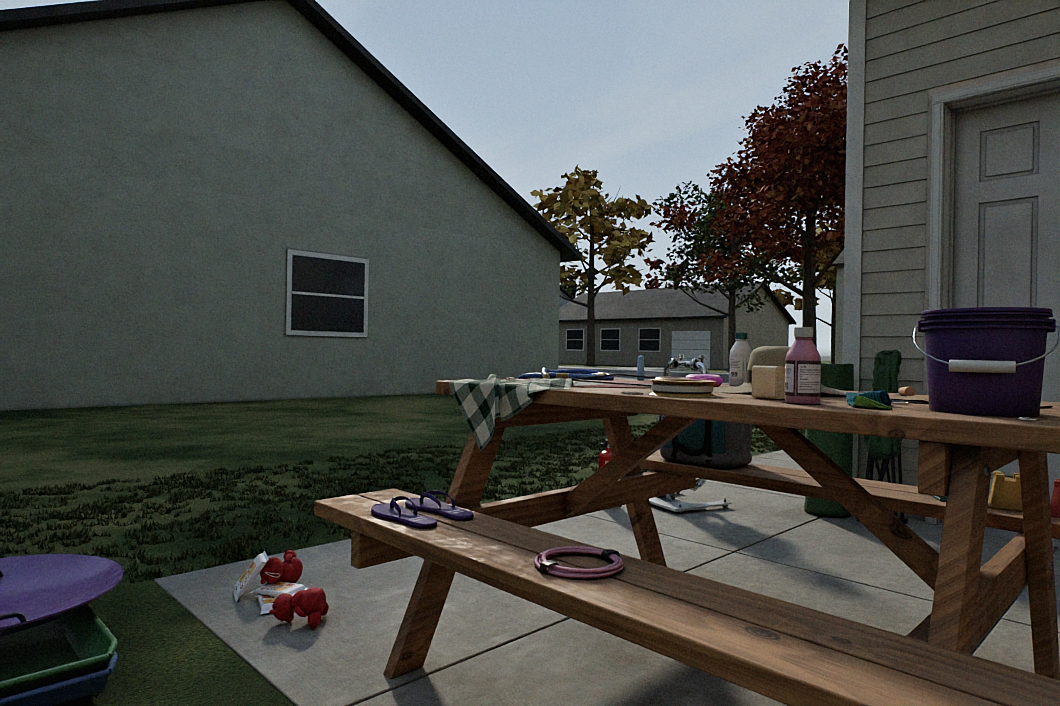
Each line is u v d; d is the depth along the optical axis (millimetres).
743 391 1590
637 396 1455
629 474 2357
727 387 1808
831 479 1490
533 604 2183
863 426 1120
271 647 1837
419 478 4292
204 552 2667
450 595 2250
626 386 1794
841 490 1474
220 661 1753
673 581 1153
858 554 2801
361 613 2084
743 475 2196
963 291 3383
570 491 2050
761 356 1644
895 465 3471
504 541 1379
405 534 1418
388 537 1462
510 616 2081
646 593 1093
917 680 815
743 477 2196
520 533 1438
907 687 797
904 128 3464
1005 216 3262
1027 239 3199
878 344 3541
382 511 1570
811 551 2832
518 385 1734
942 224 3331
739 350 1970
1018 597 2333
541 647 1867
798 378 1282
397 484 4002
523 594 1156
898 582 2461
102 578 1902
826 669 839
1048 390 3132
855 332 3615
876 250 3553
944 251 3340
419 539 1382
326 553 2684
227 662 1748
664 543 2911
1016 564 1461
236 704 1544
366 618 2046
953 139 3392
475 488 1859
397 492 1826
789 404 1279
